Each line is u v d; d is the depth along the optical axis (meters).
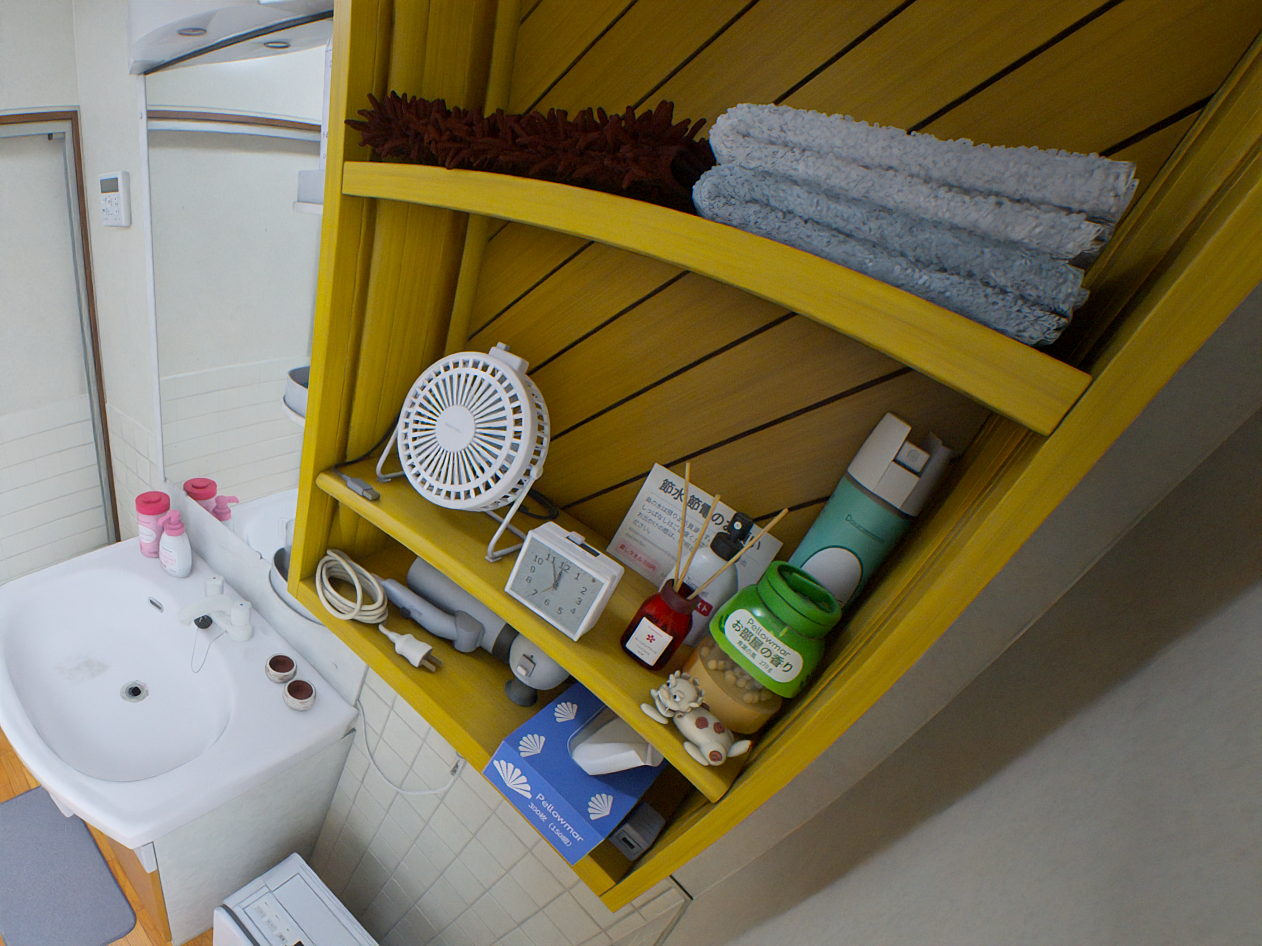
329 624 0.624
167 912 1.184
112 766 1.098
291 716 1.010
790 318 0.241
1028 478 0.088
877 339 0.123
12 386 1.375
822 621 0.231
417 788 0.942
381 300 0.431
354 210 0.356
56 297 1.264
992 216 0.067
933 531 0.169
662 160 0.164
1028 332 0.073
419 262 0.418
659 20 0.187
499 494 0.404
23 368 1.356
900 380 0.192
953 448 0.176
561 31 0.244
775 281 0.150
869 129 0.087
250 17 0.408
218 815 0.968
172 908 1.182
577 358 0.416
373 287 0.417
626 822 0.387
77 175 1.012
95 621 1.362
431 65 0.279
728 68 0.175
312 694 1.002
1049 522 0.137
